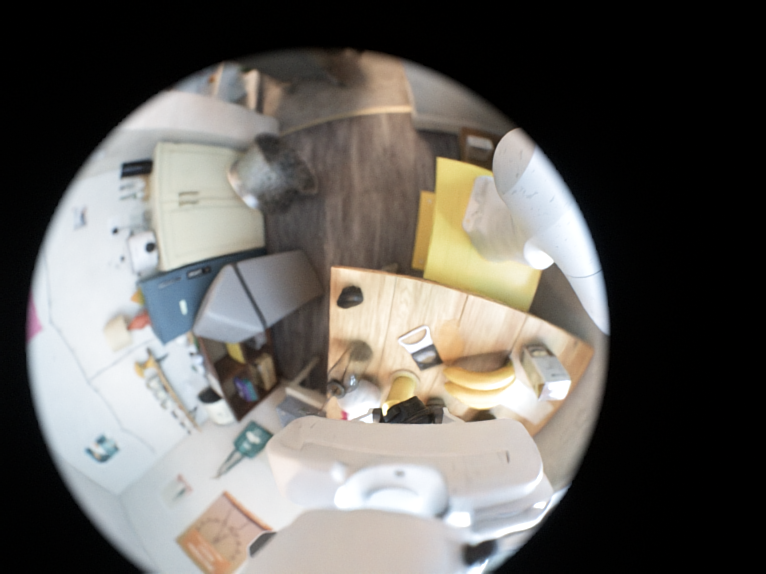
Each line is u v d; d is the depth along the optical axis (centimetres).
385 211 83.3
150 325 81.3
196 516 74.4
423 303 33.8
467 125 24.9
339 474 8.1
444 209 30.4
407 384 40.5
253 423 156.1
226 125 49.5
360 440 11.7
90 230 36.4
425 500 6.2
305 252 123.0
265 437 143.4
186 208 68.5
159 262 75.2
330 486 8.0
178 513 71.1
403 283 34.3
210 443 135.2
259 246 126.0
